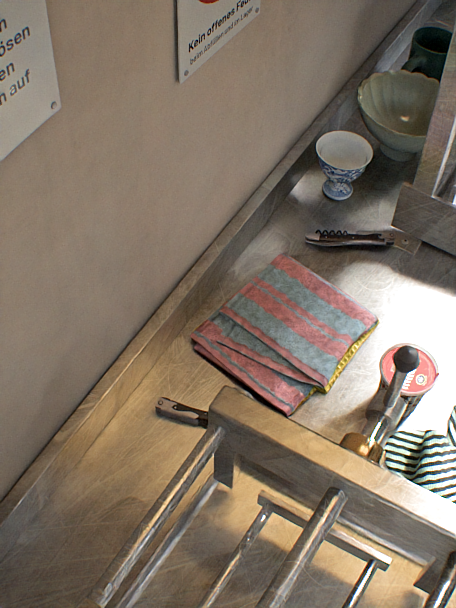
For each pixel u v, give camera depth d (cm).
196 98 78.0
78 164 64.4
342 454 66.2
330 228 110.1
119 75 63.4
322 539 64.2
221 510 83.7
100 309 80.6
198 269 97.5
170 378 95.1
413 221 107.0
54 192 63.1
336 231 109.8
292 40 93.2
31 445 80.1
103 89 62.3
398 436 90.6
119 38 60.7
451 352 98.1
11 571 80.0
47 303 70.3
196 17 68.9
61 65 55.8
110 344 86.8
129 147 70.7
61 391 80.9
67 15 53.4
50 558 81.1
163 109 73.0
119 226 76.1
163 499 65.7
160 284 91.8
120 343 89.2
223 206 98.4
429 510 63.1
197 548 81.0
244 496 84.7
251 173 101.9
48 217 64.0
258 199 104.8
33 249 64.2
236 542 81.5
